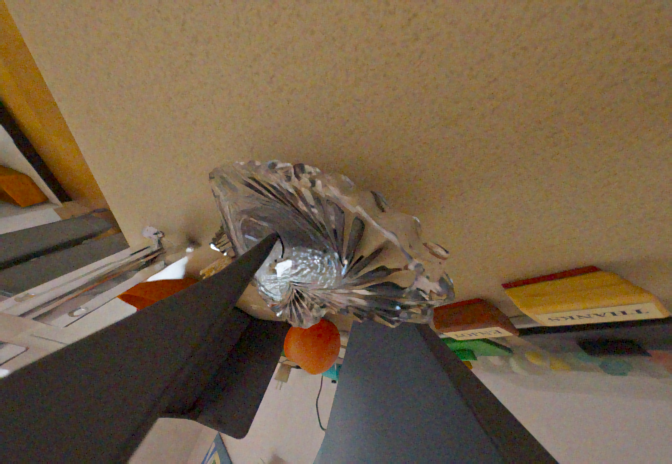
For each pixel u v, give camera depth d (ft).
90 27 0.227
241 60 0.223
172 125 0.301
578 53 0.171
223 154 0.322
